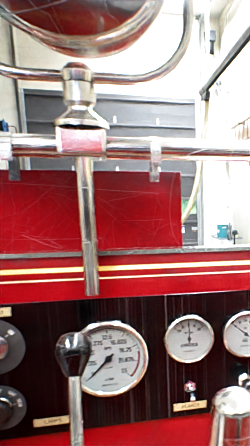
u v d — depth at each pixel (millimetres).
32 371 603
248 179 9415
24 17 460
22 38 10047
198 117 11408
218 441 252
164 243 654
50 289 593
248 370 691
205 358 667
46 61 10259
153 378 651
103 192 618
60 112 10482
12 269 575
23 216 597
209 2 9605
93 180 562
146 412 658
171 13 10776
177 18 10834
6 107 10219
